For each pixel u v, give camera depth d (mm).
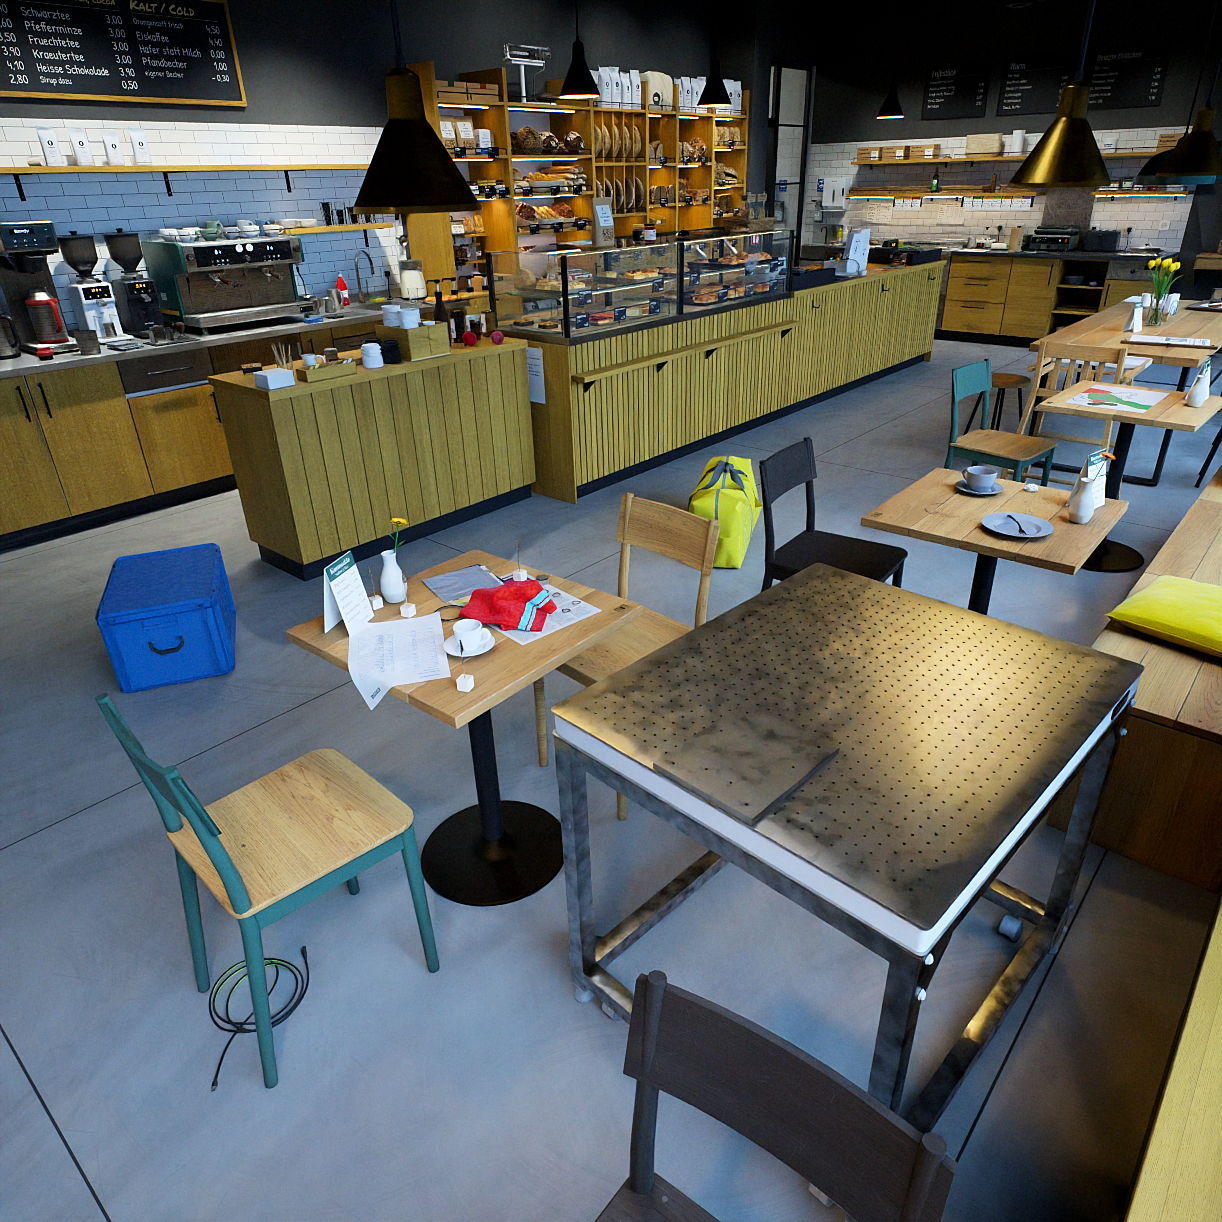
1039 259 8260
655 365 5026
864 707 1551
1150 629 2384
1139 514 4488
